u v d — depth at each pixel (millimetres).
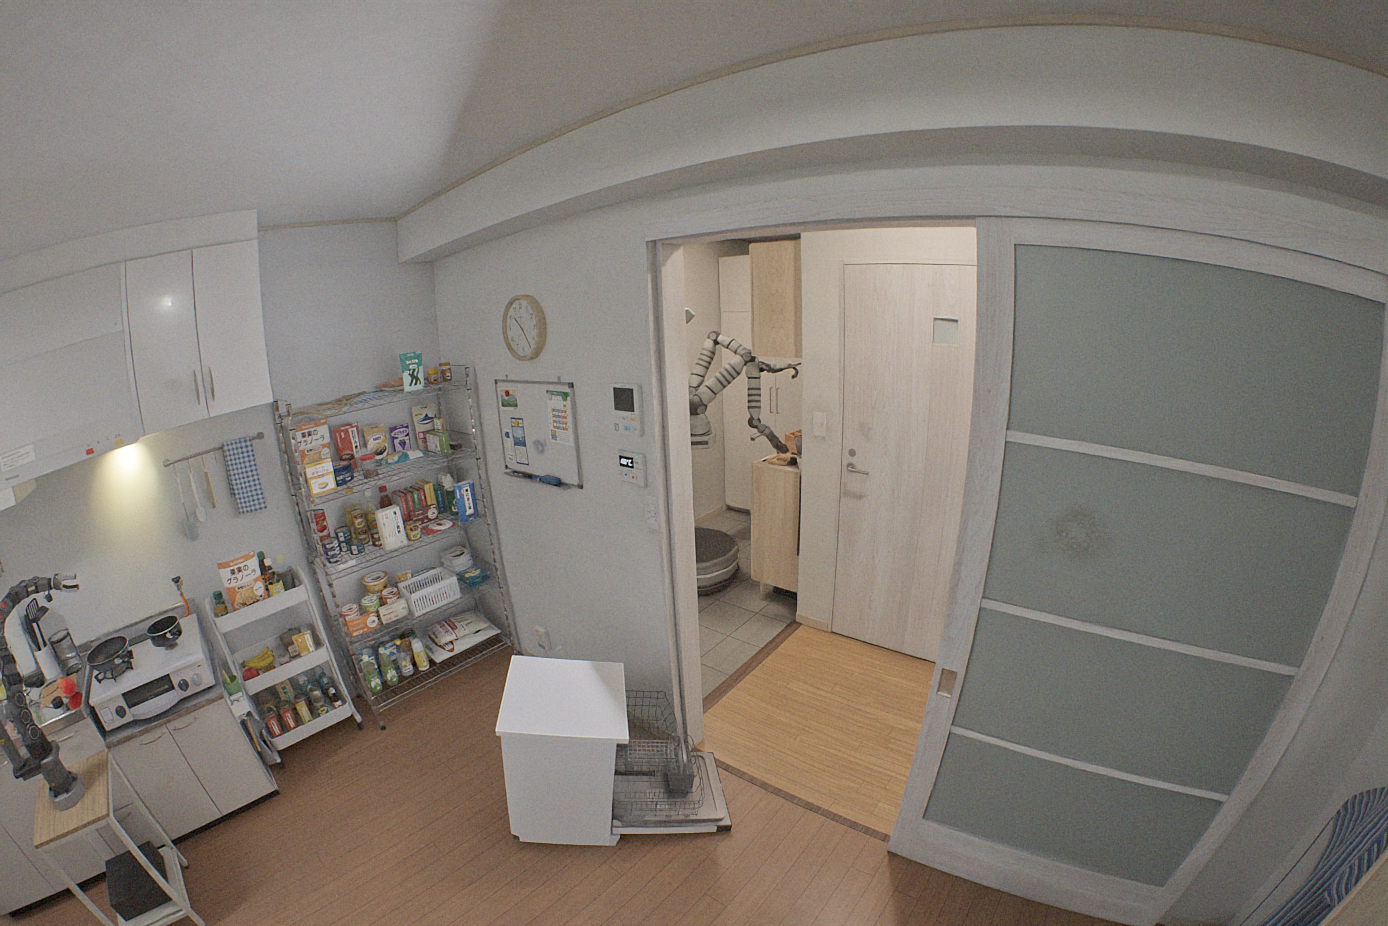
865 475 2682
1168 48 525
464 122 1247
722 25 858
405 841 1645
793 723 2366
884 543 2714
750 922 1418
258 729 1719
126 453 1423
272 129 908
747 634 3098
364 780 1913
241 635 1939
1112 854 1116
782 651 2920
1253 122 478
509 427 2351
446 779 1994
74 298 945
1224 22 415
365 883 1418
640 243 1640
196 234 1302
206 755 1413
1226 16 397
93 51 281
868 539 2766
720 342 3546
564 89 1137
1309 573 702
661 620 2074
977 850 1405
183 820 1281
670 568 1941
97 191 716
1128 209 793
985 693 1303
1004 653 1246
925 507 2526
